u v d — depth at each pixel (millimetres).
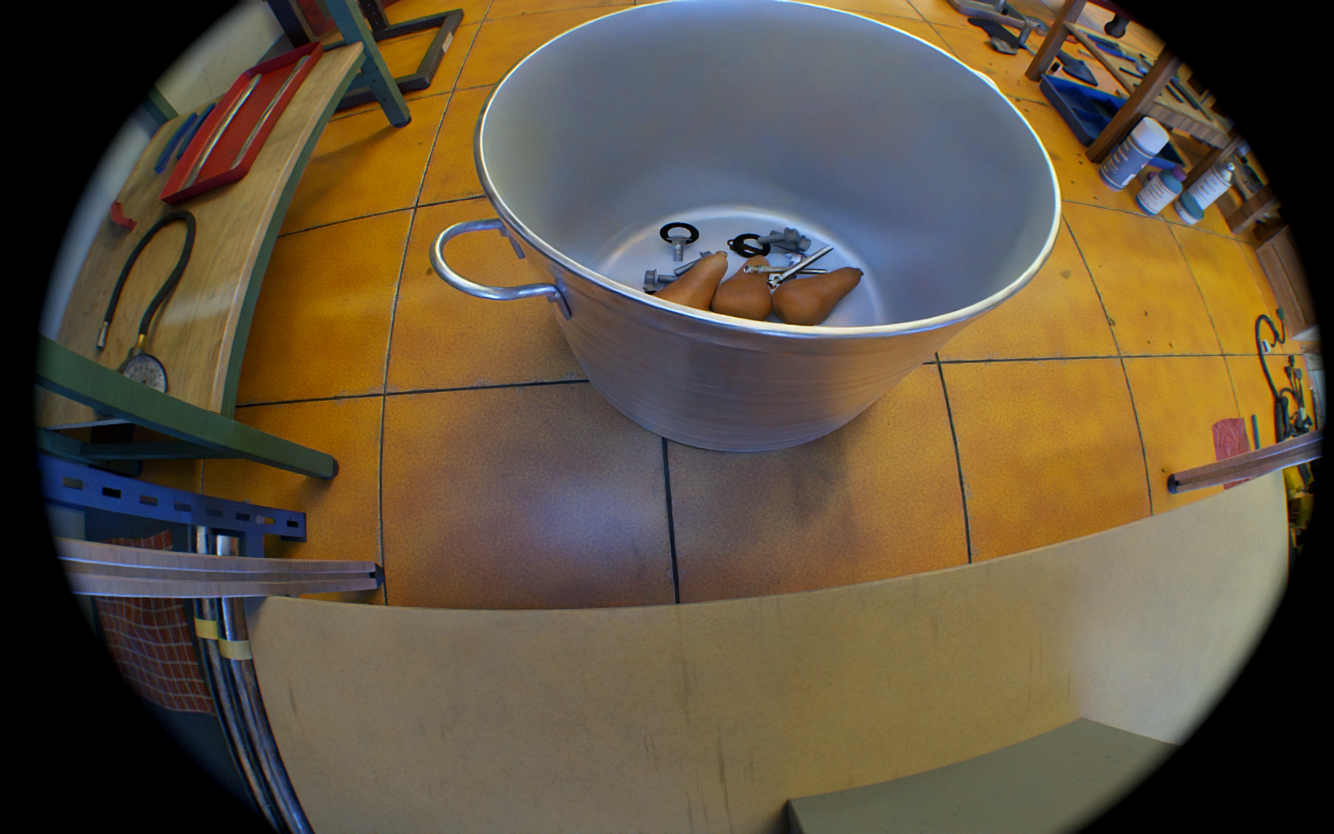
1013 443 646
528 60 345
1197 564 370
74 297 456
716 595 596
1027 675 351
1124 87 645
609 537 616
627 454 645
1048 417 657
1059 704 339
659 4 371
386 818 306
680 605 379
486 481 634
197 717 406
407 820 307
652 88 483
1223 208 821
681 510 625
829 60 440
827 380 360
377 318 700
